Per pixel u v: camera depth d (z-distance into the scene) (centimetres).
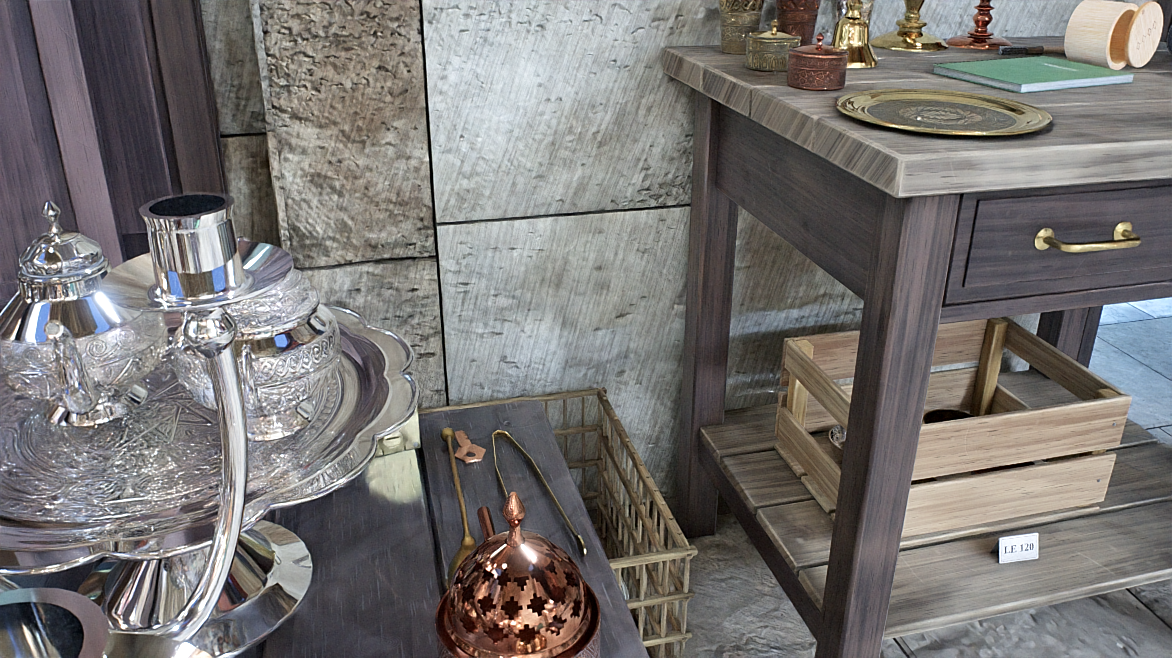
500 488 79.4
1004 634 149.8
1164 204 99.4
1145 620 152.2
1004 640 148.6
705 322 154.5
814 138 100.6
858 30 126.1
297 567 68.7
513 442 85.2
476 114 143.8
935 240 93.8
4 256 131.3
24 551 46.9
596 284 160.4
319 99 137.7
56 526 49.8
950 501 130.3
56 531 49.4
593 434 172.6
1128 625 151.2
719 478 155.8
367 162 143.1
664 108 150.7
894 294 95.6
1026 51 138.9
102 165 133.7
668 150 153.7
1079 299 102.9
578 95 146.4
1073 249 94.4
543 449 84.9
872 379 101.4
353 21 134.3
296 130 139.1
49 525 49.9
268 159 153.7
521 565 51.7
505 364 162.4
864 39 126.8
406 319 154.7
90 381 54.5
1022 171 88.3
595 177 152.7
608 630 64.0
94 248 57.8
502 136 146.1
